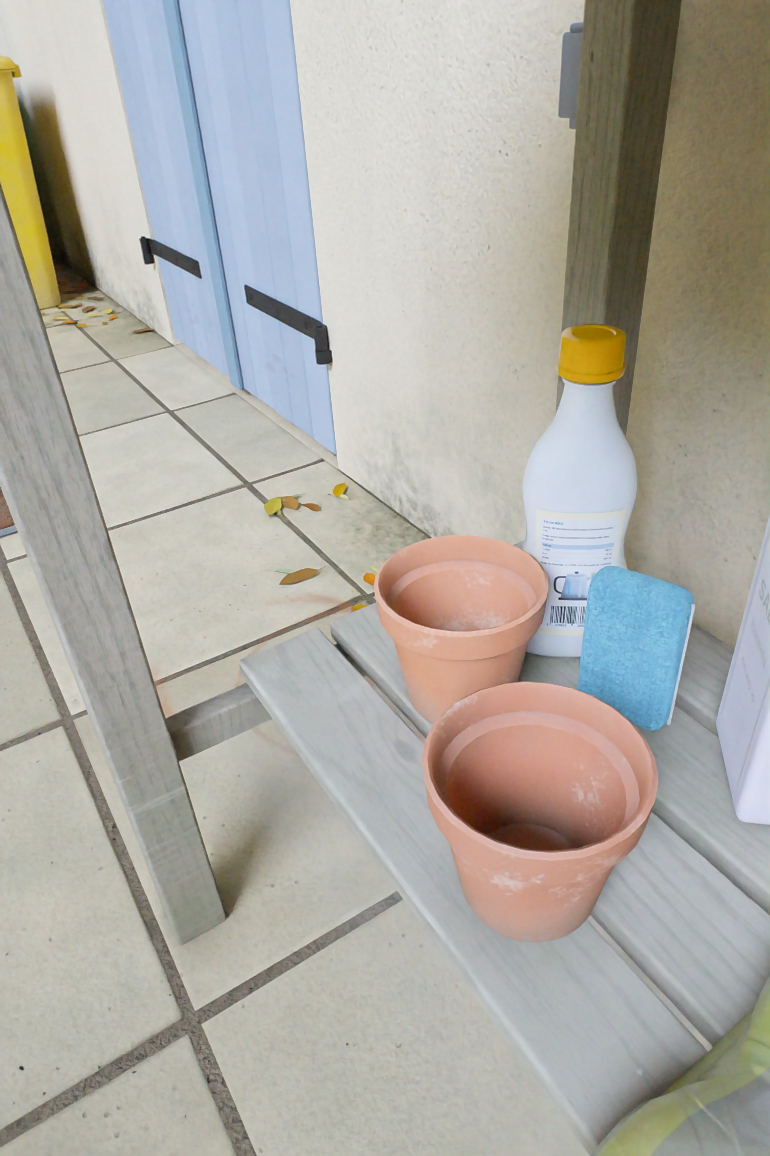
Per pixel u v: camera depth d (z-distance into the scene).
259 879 0.731
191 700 0.932
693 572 0.764
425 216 0.930
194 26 1.282
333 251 1.146
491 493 1.015
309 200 1.164
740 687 0.471
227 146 1.334
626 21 0.494
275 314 1.396
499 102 0.766
